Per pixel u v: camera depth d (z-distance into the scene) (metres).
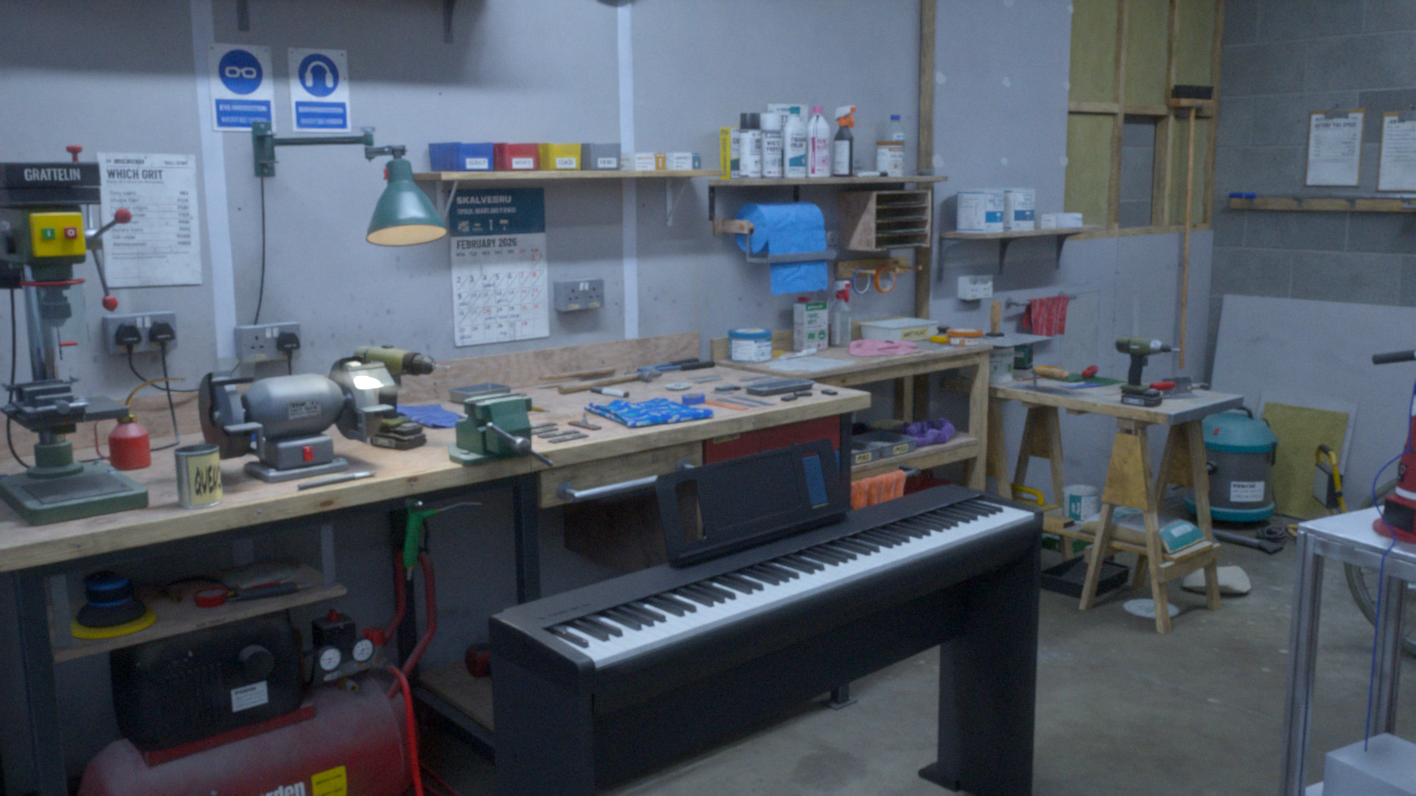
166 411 2.893
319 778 2.594
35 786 2.832
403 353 2.707
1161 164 5.470
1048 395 4.217
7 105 2.623
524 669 2.055
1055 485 4.676
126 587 2.290
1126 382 4.434
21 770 2.809
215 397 2.444
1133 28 5.176
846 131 4.032
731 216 3.957
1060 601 4.353
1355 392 5.265
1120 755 3.212
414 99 3.212
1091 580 4.223
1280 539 5.002
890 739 3.316
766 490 2.553
